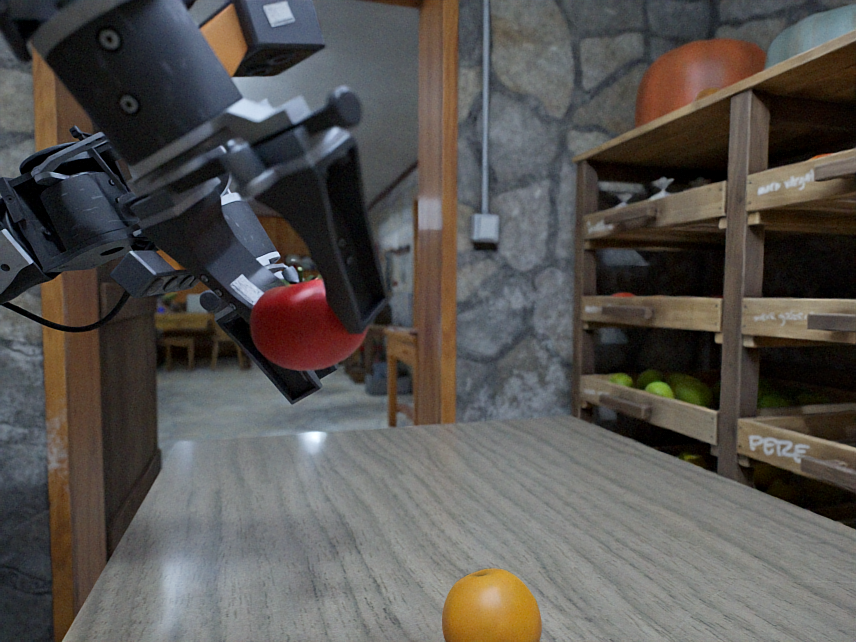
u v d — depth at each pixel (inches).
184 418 178.25
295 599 18.97
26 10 7.75
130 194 11.68
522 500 28.16
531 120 64.18
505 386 65.34
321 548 22.77
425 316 68.78
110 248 16.52
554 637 16.93
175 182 10.10
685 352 71.91
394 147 188.73
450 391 62.96
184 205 10.37
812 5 56.76
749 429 38.86
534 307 65.88
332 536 23.90
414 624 17.57
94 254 16.41
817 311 33.88
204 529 24.55
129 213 11.64
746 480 40.58
